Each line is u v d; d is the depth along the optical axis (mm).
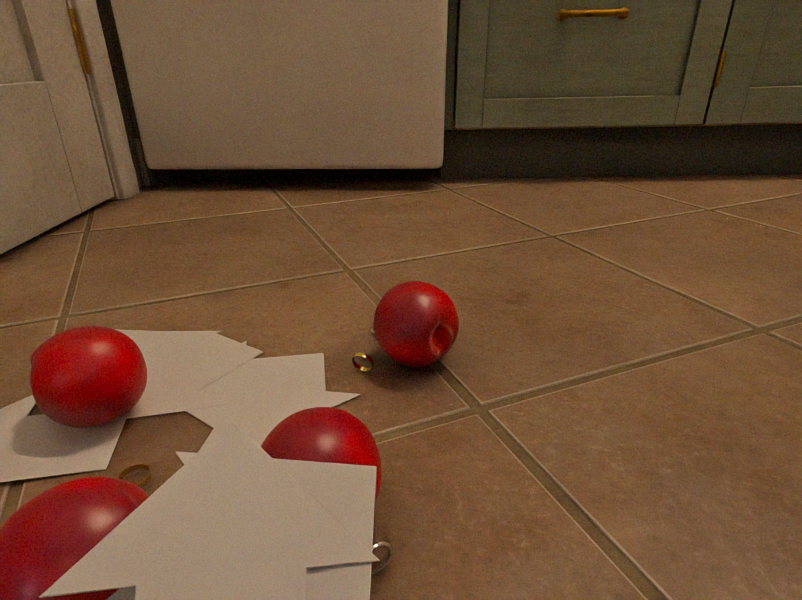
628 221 825
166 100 952
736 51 941
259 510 249
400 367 461
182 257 706
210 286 621
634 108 982
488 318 542
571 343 495
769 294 585
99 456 365
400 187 1037
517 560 290
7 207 710
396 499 329
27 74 770
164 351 485
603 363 464
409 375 450
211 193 1008
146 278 644
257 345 498
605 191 989
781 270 644
